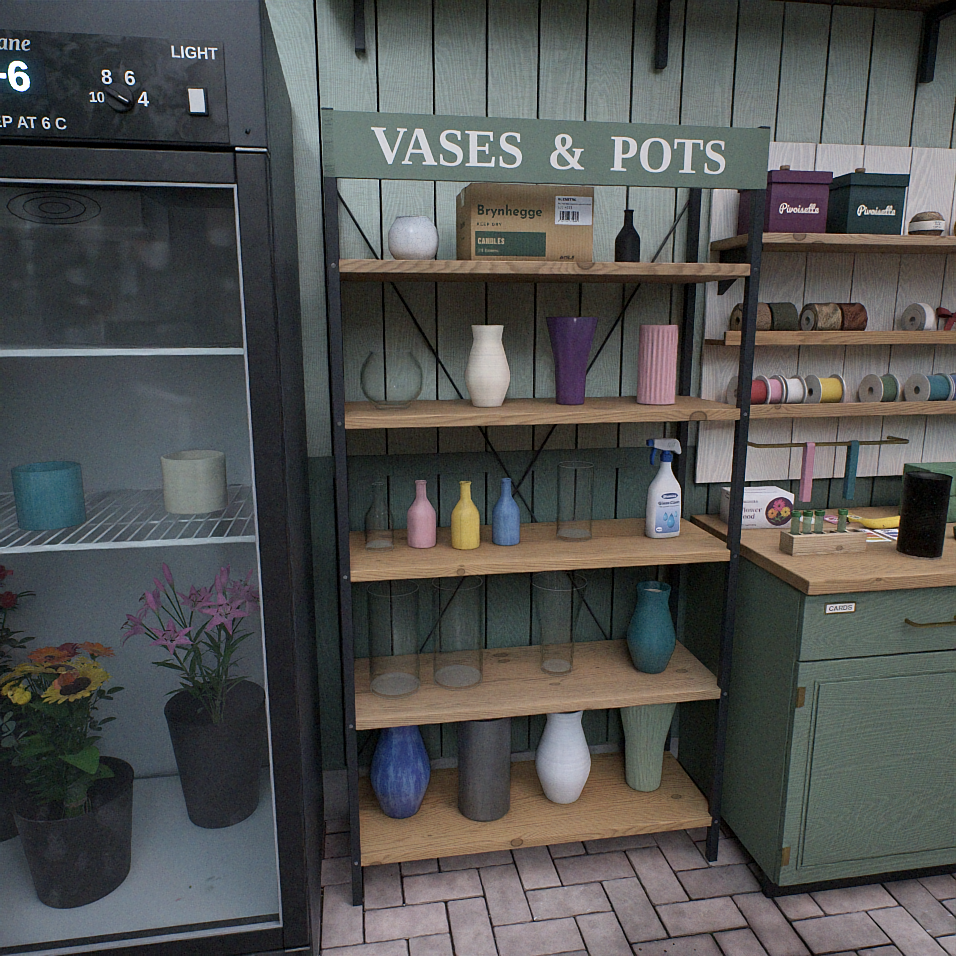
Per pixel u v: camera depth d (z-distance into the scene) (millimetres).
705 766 2224
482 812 2028
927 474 1869
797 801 1817
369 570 1756
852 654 1758
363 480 2078
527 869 2055
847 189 1931
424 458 2091
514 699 1924
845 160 2098
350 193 1924
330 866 2068
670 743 2370
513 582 2212
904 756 1838
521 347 2076
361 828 2010
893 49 2078
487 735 1981
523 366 2088
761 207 1733
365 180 1924
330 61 1856
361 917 1891
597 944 1806
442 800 2127
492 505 2154
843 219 1950
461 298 2023
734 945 1803
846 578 1692
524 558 1839
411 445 2079
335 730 2212
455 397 2074
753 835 1963
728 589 1919
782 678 1803
